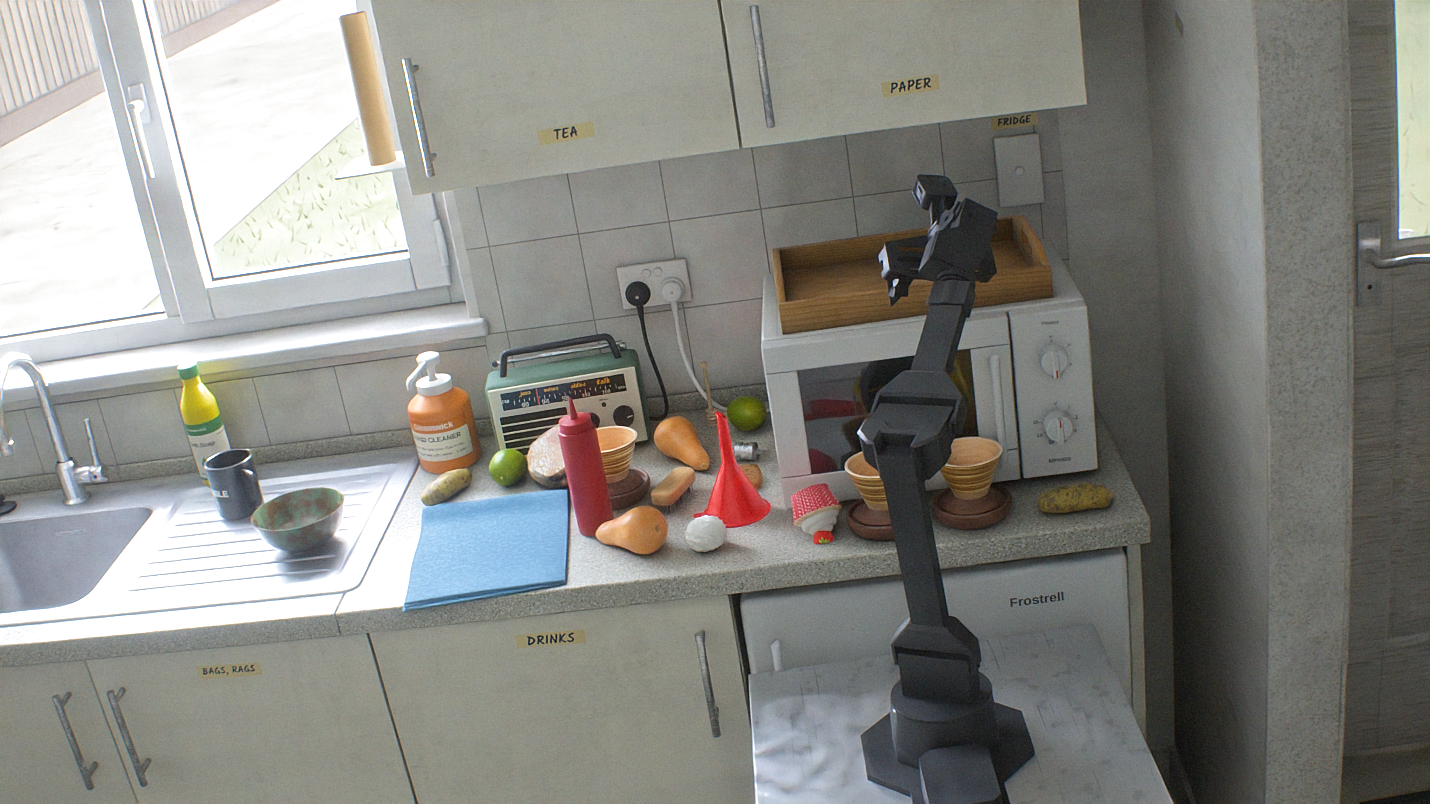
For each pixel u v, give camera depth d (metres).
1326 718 2.143
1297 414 1.968
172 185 2.666
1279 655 2.105
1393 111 2.471
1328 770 2.177
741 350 2.661
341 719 2.297
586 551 2.268
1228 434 2.225
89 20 2.580
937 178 2.029
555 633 2.225
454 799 2.345
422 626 2.204
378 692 2.276
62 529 2.697
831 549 2.163
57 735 2.335
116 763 2.349
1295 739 2.157
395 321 2.713
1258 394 2.022
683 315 2.641
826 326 2.198
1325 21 1.776
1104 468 2.260
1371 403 2.665
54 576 2.728
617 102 2.203
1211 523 2.410
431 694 2.273
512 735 2.295
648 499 2.399
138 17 2.559
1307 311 1.915
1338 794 2.200
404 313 2.748
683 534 2.273
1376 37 2.422
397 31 2.173
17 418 2.760
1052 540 2.117
